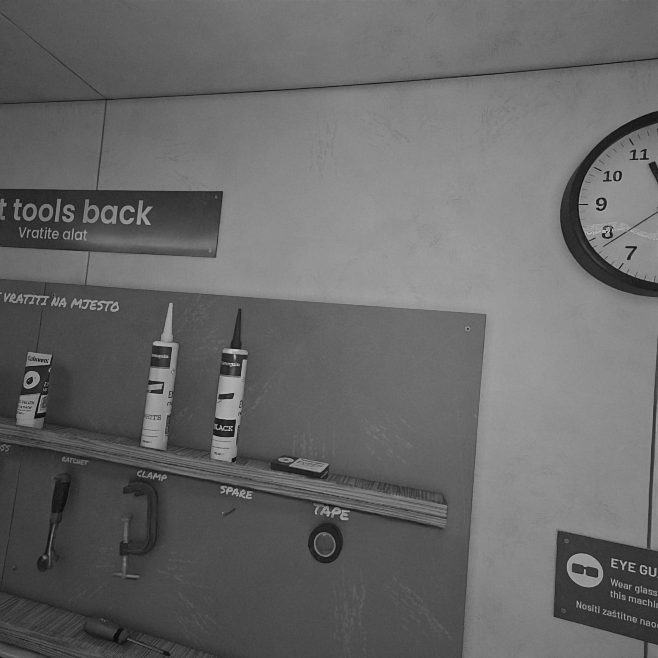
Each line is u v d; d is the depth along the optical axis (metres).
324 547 0.737
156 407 0.759
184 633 0.793
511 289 0.709
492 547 0.689
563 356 0.682
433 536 0.693
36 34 0.768
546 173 0.708
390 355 0.731
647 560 0.634
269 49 0.734
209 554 0.792
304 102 0.830
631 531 0.644
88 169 0.954
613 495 0.652
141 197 0.910
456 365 0.702
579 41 0.656
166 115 0.911
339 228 0.794
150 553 0.823
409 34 0.669
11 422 0.890
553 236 0.698
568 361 0.680
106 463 0.863
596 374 0.669
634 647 0.634
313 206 0.810
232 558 0.779
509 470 0.691
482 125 0.740
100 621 0.799
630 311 0.663
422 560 0.695
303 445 0.760
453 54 0.703
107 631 0.784
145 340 0.860
